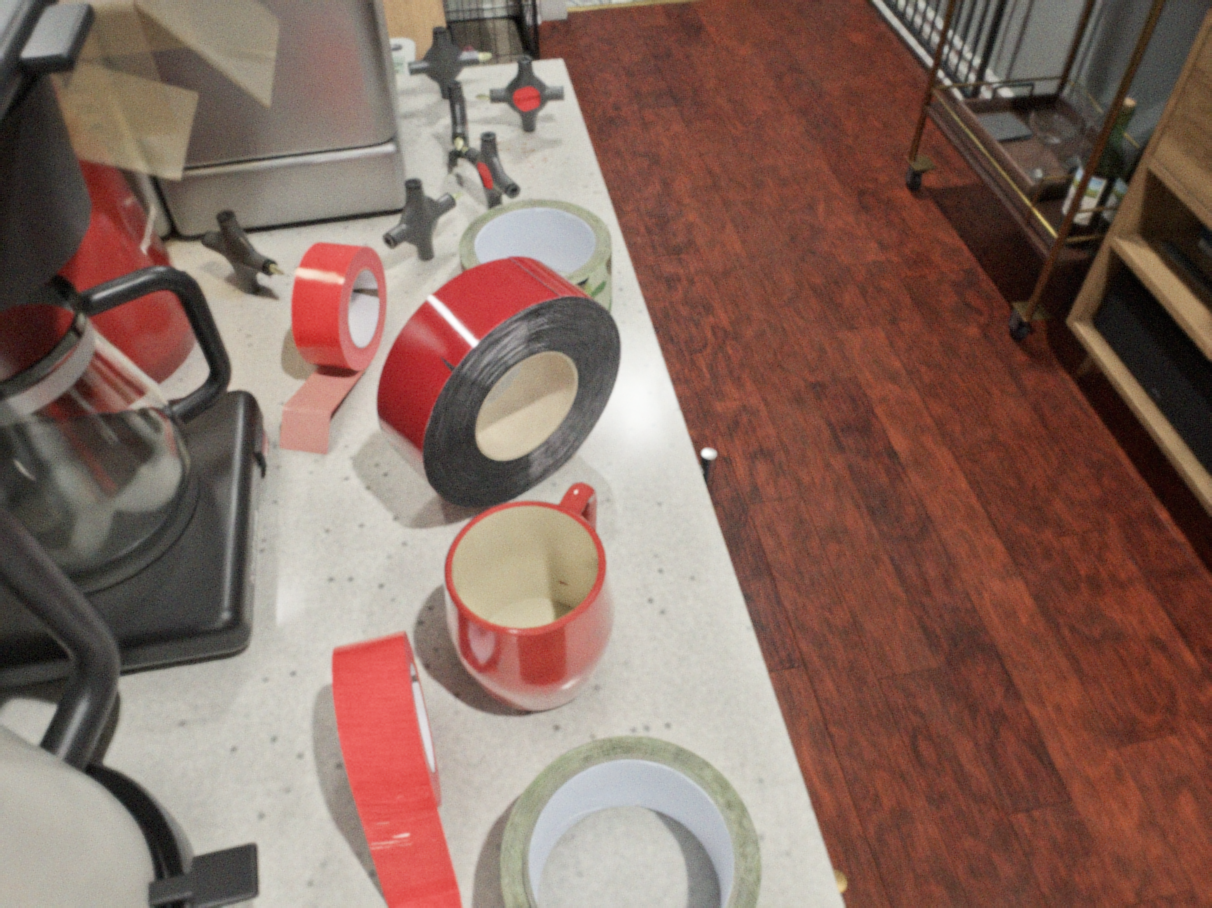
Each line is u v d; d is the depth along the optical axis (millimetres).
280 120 715
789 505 1742
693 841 462
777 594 1615
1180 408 1650
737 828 410
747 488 1768
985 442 1845
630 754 432
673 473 618
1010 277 2186
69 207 392
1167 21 1937
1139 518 1722
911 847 1333
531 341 520
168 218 764
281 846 459
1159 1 1448
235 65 677
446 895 445
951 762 1417
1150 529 1705
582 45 2947
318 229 794
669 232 2295
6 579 373
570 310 528
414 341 508
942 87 2209
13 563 369
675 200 2384
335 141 738
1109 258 1759
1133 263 1675
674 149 2543
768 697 513
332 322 620
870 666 1524
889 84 2790
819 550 1675
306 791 478
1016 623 1576
